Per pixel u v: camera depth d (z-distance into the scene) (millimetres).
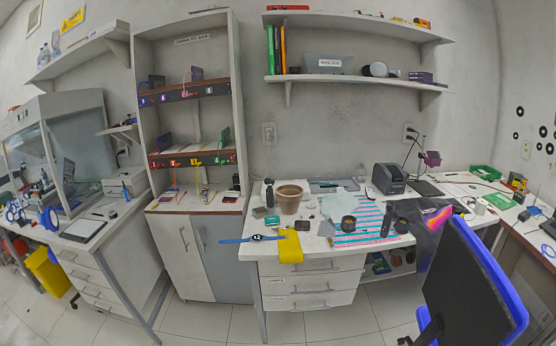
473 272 301
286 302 797
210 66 970
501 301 186
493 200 718
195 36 907
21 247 1120
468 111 989
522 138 759
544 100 495
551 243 319
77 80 962
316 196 989
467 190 886
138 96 759
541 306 386
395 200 861
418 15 805
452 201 804
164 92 837
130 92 1016
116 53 813
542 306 377
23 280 979
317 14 693
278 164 1165
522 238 446
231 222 929
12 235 1052
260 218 840
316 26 854
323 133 1097
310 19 758
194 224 941
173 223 944
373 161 1145
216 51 941
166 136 1030
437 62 900
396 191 922
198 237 968
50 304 900
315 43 925
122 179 925
